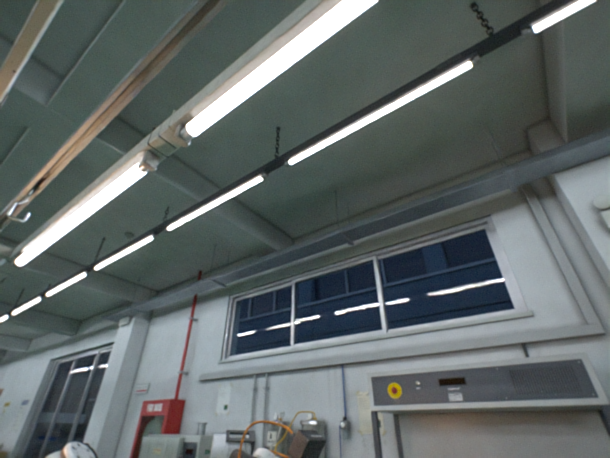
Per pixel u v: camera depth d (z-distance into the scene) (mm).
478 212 2725
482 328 2329
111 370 4791
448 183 3023
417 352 2481
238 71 588
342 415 2668
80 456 668
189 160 2866
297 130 2567
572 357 1647
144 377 4654
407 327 2732
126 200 3375
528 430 1908
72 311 6546
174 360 4397
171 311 4997
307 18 511
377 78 2184
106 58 1794
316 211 3497
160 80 2217
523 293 2270
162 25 1645
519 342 2121
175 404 3790
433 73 1715
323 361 2942
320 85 2233
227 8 1836
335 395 2781
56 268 4416
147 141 748
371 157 2806
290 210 3487
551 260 2255
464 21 1877
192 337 4379
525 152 2706
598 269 2055
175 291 4267
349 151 2750
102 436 4225
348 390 2731
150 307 4769
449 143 2660
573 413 1826
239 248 4220
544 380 1673
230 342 3980
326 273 3495
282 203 3383
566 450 1779
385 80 2195
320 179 3057
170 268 4764
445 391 1921
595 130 2165
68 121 2159
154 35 1687
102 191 887
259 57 565
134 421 4341
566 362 1652
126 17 1615
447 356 2387
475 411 2027
